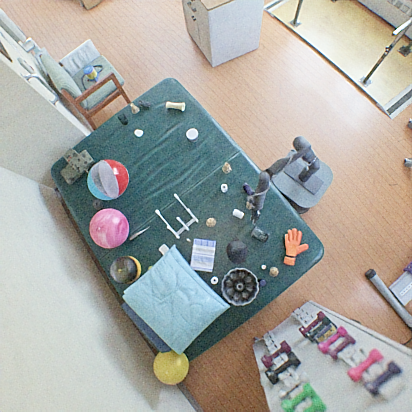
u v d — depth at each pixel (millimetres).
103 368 1448
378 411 725
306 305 2008
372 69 2355
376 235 2241
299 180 2127
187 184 2015
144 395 1591
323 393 950
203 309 1476
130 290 1626
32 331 1176
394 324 2052
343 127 2506
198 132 2104
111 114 2837
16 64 1536
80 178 2136
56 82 1997
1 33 1730
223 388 2099
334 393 908
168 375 1499
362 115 2513
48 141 2034
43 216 2047
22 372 987
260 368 1549
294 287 2232
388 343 945
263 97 2674
